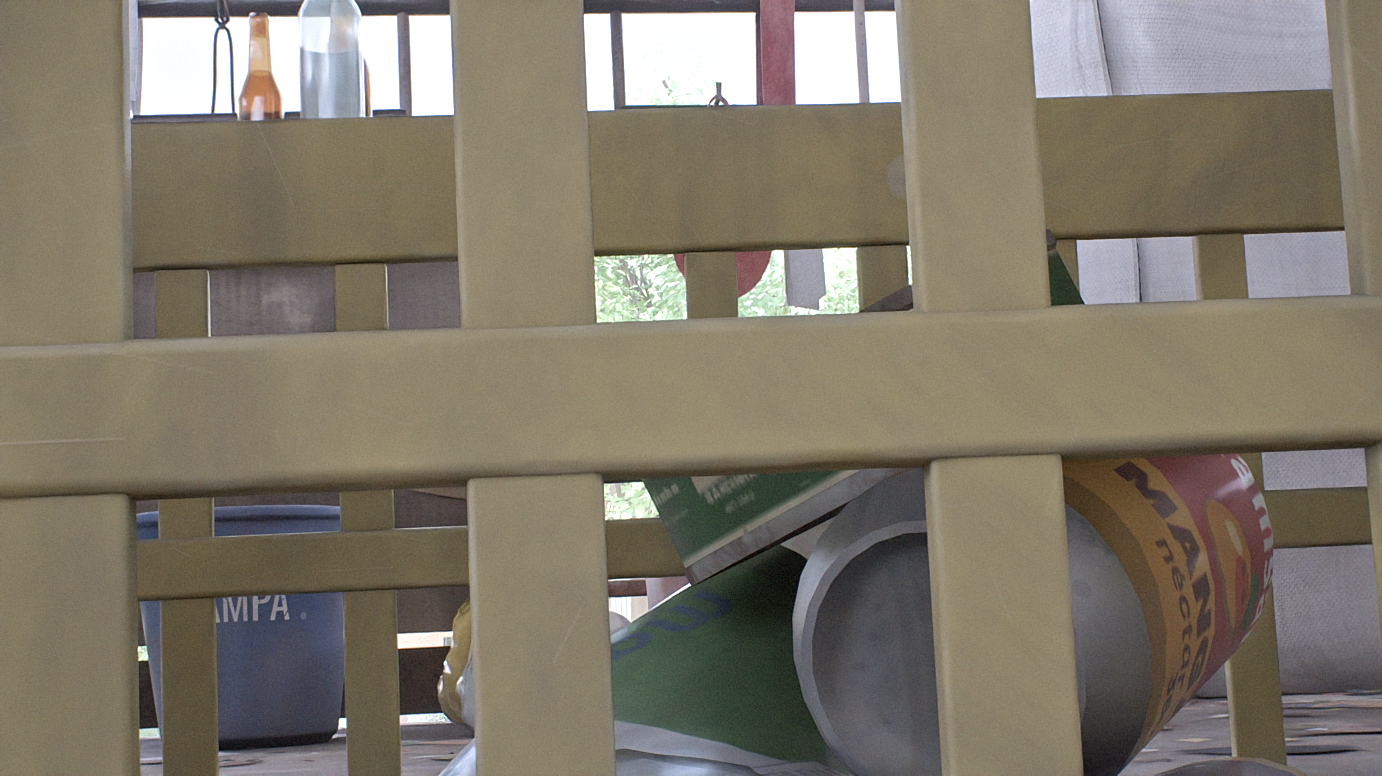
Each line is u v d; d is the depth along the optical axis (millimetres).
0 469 198
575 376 203
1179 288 2266
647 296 32193
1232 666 542
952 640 204
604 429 203
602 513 203
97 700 197
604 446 203
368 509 531
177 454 199
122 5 207
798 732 393
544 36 208
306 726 2191
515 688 200
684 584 2228
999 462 206
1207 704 2123
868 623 349
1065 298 373
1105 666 327
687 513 409
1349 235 215
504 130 207
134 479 199
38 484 198
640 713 398
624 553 533
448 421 202
